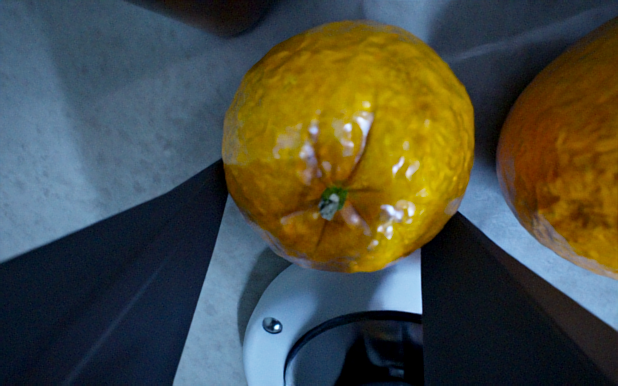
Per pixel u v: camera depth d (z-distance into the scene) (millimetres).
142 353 53
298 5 94
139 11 105
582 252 64
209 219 76
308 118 52
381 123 50
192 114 116
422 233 64
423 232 64
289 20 97
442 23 88
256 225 69
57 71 121
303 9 94
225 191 87
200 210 68
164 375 67
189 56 108
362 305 113
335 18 94
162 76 113
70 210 151
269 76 56
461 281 71
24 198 154
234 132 62
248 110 59
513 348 54
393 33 55
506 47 87
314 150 55
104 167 136
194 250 70
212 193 74
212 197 75
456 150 55
